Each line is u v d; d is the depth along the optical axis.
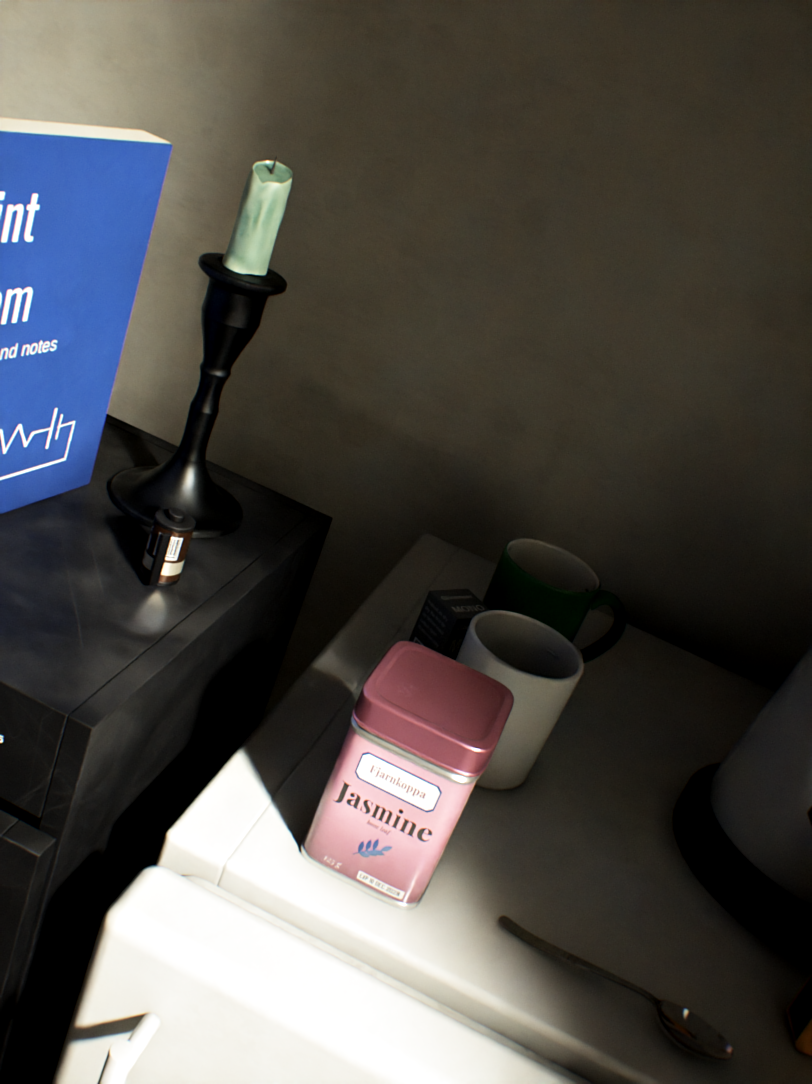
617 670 0.945
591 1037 0.574
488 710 0.600
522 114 0.950
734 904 0.698
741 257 0.936
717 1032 0.595
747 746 0.730
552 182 0.961
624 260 0.964
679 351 0.975
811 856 0.678
